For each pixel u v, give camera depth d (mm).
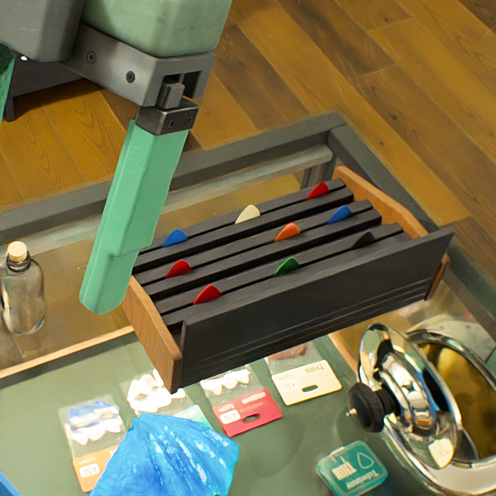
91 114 2405
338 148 999
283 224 888
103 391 1060
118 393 1059
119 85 369
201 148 2330
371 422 647
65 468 998
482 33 2636
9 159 2294
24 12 362
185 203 968
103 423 1029
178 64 370
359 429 1035
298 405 1053
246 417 1042
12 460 1003
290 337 793
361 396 650
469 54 2577
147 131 378
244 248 838
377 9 2706
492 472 678
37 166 2280
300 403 1055
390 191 946
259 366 1085
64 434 1024
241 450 1016
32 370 1057
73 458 1006
